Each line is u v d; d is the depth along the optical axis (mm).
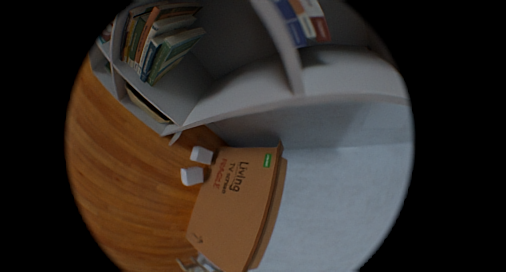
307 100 123
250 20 193
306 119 549
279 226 590
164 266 298
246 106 177
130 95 299
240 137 1004
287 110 548
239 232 489
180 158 734
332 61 119
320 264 206
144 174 488
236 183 707
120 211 263
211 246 489
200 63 391
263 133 830
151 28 69
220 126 929
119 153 353
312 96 114
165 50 126
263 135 855
